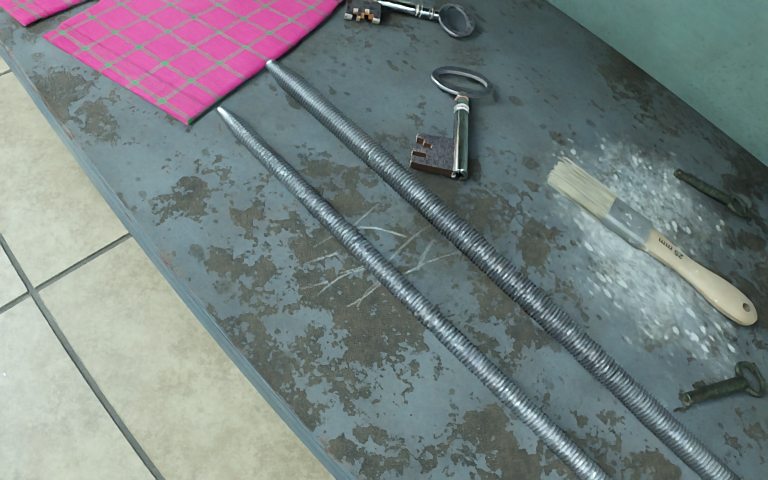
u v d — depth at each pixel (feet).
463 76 1.470
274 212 1.070
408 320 0.992
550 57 1.640
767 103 1.641
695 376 1.048
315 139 1.209
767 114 1.658
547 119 1.442
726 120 1.773
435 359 0.957
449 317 1.014
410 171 1.213
